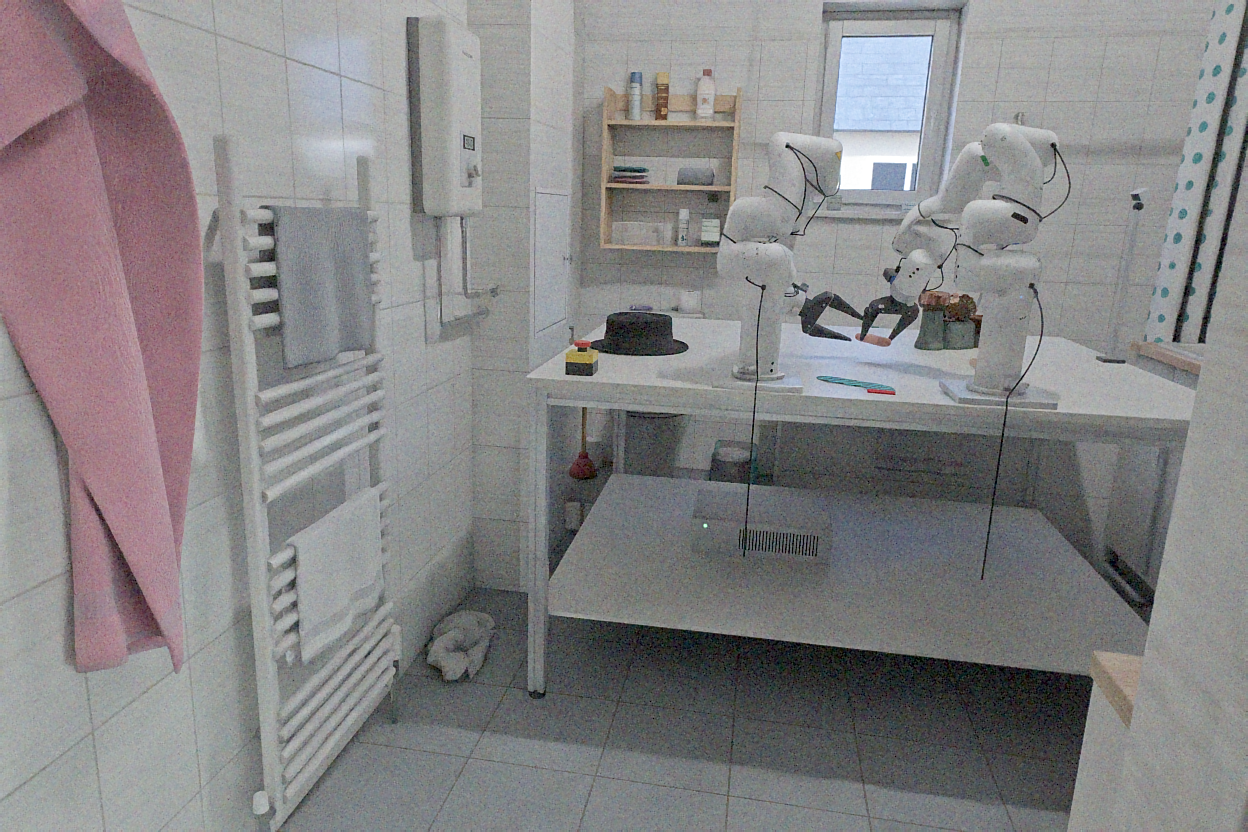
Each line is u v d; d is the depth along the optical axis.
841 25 3.755
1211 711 0.352
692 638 2.513
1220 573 0.352
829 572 2.450
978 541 2.730
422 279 2.207
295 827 1.712
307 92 1.614
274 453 1.589
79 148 1.026
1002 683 2.331
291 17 1.547
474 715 2.100
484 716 2.097
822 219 3.809
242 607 1.526
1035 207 1.804
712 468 3.588
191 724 1.411
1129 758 0.421
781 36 3.668
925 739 2.067
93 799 1.211
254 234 1.480
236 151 1.278
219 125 1.369
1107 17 3.443
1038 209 1.810
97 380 1.068
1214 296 2.924
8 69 0.946
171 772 1.371
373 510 1.781
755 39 3.689
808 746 2.022
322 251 1.495
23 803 1.095
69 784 1.166
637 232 3.968
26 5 0.962
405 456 2.181
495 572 2.778
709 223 3.771
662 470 3.653
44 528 1.091
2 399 1.018
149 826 1.331
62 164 1.017
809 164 1.963
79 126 1.024
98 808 1.222
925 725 2.124
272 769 1.518
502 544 2.749
